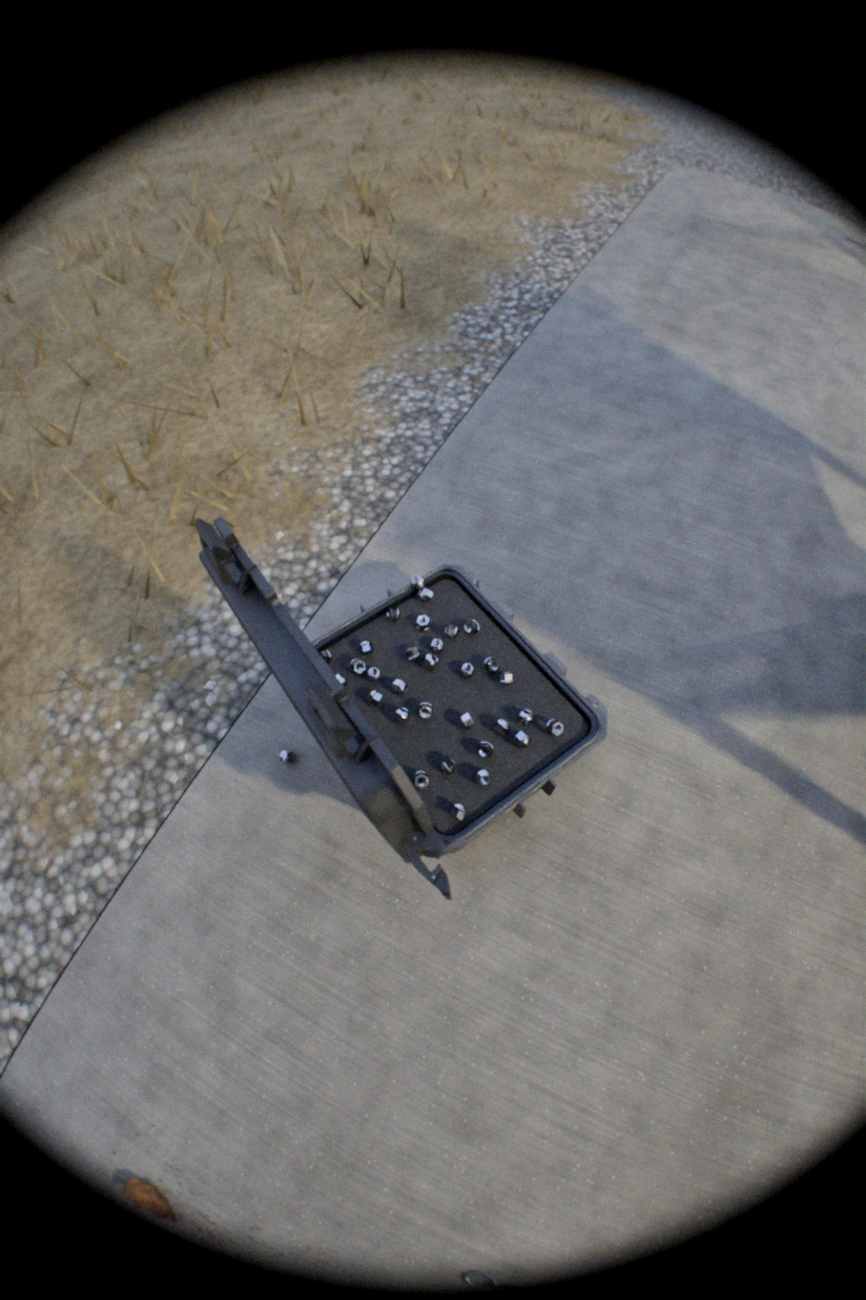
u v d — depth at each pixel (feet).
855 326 5.168
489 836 2.814
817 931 2.494
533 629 3.416
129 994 2.487
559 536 3.777
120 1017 2.434
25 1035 2.375
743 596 3.476
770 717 3.061
